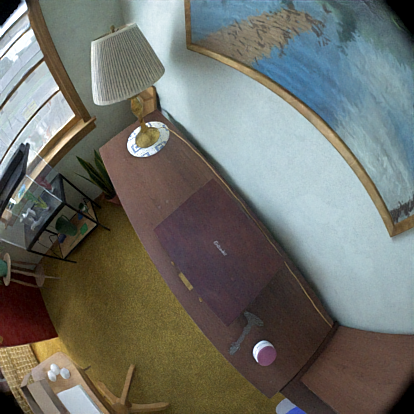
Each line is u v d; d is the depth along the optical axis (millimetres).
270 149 436
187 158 743
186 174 712
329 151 267
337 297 453
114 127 1126
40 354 761
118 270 1333
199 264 461
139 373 974
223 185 693
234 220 508
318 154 299
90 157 1133
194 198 534
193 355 1082
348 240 319
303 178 384
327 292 509
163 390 919
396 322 143
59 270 1274
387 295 198
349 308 394
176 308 1237
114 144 789
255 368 427
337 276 416
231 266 459
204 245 481
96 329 1099
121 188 688
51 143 793
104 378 886
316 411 266
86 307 1170
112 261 1360
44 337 746
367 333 271
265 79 283
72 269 1296
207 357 1076
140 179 704
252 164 556
